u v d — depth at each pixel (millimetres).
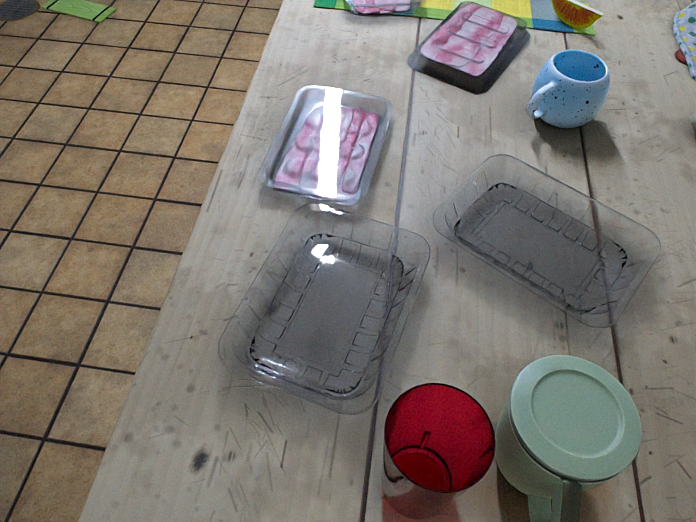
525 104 784
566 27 899
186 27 2405
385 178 693
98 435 1357
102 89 2148
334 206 664
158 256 1679
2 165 1893
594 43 878
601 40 883
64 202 1799
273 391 525
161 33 2375
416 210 663
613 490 478
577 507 367
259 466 484
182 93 2139
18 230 1728
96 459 1323
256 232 638
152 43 2330
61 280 1621
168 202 1809
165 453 489
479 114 769
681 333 571
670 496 476
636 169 711
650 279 610
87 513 459
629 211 669
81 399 1410
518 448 403
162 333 559
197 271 604
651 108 785
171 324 565
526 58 850
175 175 1880
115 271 1644
